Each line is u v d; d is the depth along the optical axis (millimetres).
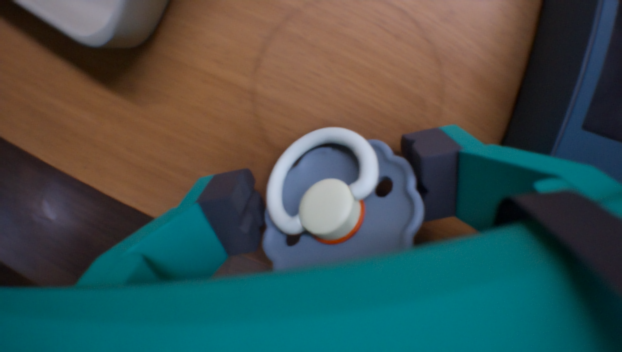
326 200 59
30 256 1212
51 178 961
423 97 69
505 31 60
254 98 71
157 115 74
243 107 72
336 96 70
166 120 74
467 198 53
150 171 82
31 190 997
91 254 1146
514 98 68
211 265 60
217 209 58
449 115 71
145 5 51
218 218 59
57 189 985
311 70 68
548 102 54
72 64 67
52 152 80
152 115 74
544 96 55
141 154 80
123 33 50
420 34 62
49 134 77
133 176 83
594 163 52
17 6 57
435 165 52
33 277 1303
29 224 1096
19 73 67
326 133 69
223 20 62
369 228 58
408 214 53
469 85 67
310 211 60
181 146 78
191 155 79
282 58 67
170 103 72
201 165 81
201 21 62
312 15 62
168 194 86
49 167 937
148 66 68
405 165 58
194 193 61
